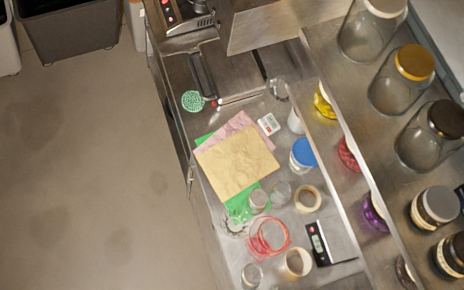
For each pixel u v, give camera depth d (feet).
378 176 5.122
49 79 12.196
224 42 6.385
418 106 5.454
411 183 5.085
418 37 5.672
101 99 11.942
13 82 12.174
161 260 10.326
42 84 12.140
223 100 8.297
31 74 12.264
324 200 7.920
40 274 10.241
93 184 11.044
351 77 5.620
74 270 10.265
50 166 11.237
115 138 11.506
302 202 7.911
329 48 5.787
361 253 6.034
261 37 6.289
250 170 8.130
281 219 7.801
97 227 10.636
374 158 5.206
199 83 8.510
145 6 9.587
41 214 10.773
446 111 4.662
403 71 4.864
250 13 5.798
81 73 12.256
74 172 11.169
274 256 7.563
